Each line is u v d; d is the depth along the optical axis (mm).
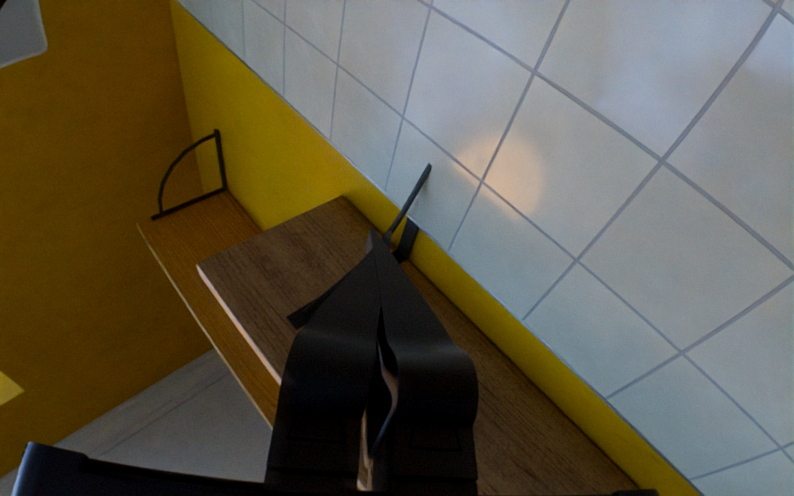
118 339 1180
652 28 202
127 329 1182
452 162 356
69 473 70
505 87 285
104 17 609
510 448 377
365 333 107
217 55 622
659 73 211
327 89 438
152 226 782
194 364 1579
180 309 1307
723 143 203
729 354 249
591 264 301
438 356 98
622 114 236
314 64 435
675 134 219
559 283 331
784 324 215
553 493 358
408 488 83
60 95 640
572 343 350
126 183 863
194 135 892
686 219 236
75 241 859
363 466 340
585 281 311
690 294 254
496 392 409
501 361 432
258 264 439
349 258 471
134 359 1302
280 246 460
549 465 374
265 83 529
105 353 1177
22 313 862
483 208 354
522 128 291
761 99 180
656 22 199
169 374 1522
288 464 81
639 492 93
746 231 212
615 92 233
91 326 1063
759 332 229
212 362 1640
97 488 69
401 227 472
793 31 154
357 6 350
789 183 186
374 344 102
